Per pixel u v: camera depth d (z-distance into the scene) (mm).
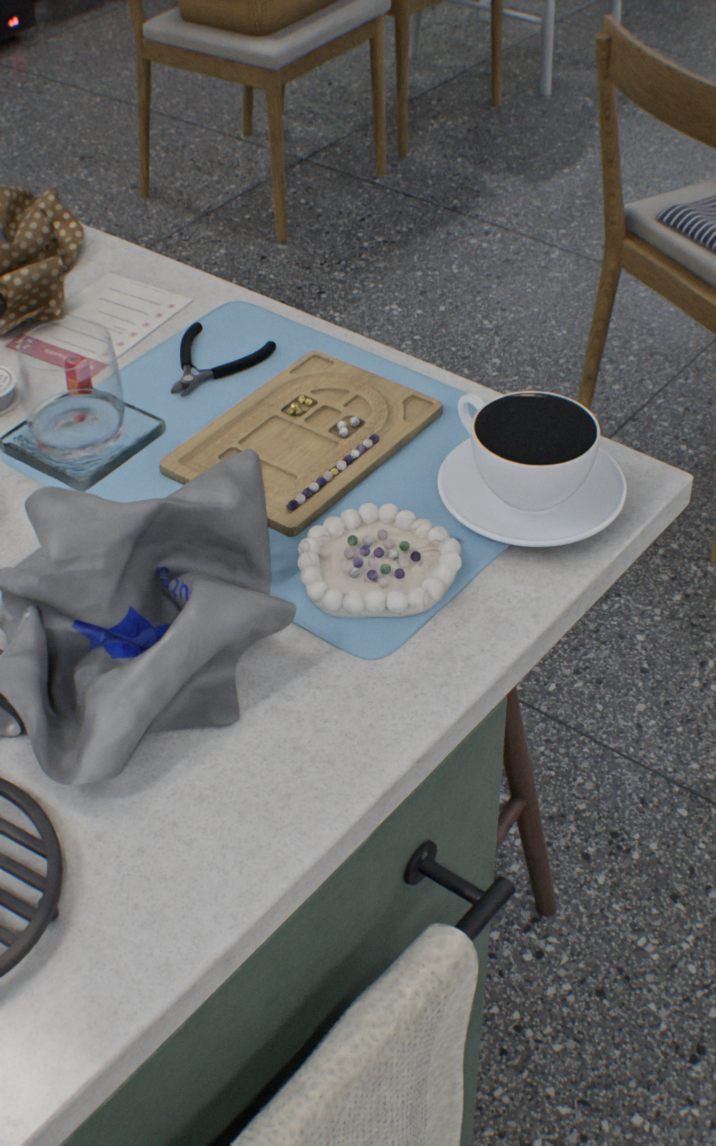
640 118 3742
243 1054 914
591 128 3697
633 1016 1808
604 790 2084
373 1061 892
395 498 1131
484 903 976
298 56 3031
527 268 3166
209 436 1180
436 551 1073
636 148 3607
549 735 2166
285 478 1141
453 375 1255
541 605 1040
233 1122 947
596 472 1130
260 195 3449
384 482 1146
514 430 1077
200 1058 866
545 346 2934
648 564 2441
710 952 1874
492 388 2828
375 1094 917
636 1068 1753
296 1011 952
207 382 1254
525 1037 1792
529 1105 1721
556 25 4245
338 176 3513
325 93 3889
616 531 1098
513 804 1729
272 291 3116
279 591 1056
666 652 2287
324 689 985
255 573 1048
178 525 996
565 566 1070
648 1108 1711
